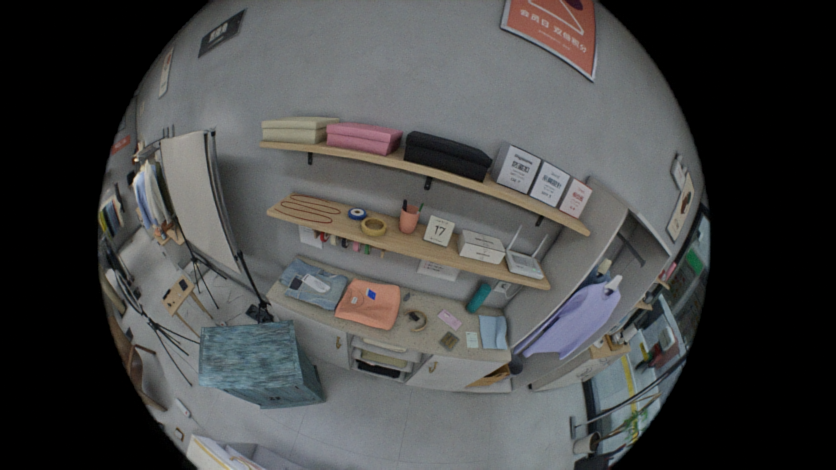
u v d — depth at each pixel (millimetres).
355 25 446
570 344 864
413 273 1121
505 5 285
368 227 820
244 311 1541
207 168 606
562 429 931
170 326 919
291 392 765
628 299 602
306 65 560
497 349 936
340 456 799
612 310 642
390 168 803
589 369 1031
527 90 507
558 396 1301
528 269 764
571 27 233
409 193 854
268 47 478
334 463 732
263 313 1609
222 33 315
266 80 592
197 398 611
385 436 1023
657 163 372
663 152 306
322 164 834
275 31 424
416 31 452
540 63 419
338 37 482
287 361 678
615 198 448
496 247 771
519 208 794
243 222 1157
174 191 719
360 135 558
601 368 1144
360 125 625
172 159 565
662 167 357
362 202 918
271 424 827
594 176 605
